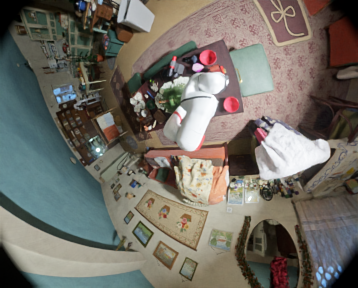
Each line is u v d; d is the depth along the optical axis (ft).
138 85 3.050
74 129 5.576
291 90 1.303
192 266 1.002
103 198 5.360
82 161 6.296
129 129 8.146
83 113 6.930
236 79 1.307
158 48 2.616
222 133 4.170
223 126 3.933
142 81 3.074
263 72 1.122
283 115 2.002
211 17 1.042
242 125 3.408
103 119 6.177
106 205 4.603
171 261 1.259
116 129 7.499
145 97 2.643
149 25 1.674
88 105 6.817
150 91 2.420
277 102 1.935
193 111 0.704
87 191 3.633
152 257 1.419
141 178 7.353
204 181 2.701
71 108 5.050
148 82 2.234
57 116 3.351
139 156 9.509
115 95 6.076
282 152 1.077
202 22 1.295
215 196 2.279
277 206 1.551
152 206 4.234
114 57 3.506
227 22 1.004
